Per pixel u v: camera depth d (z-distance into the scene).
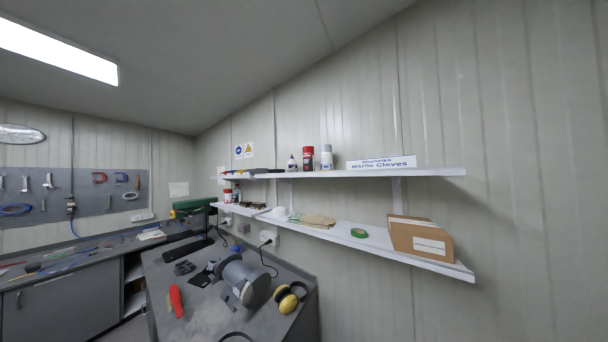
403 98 0.524
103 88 0.939
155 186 1.673
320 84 0.746
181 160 1.903
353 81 0.638
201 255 1.047
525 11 0.365
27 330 0.780
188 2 0.489
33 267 0.841
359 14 0.537
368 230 0.528
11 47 0.612
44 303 0.821
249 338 0.494
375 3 0.504
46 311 0.825
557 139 0.337
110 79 0.819
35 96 1.011
